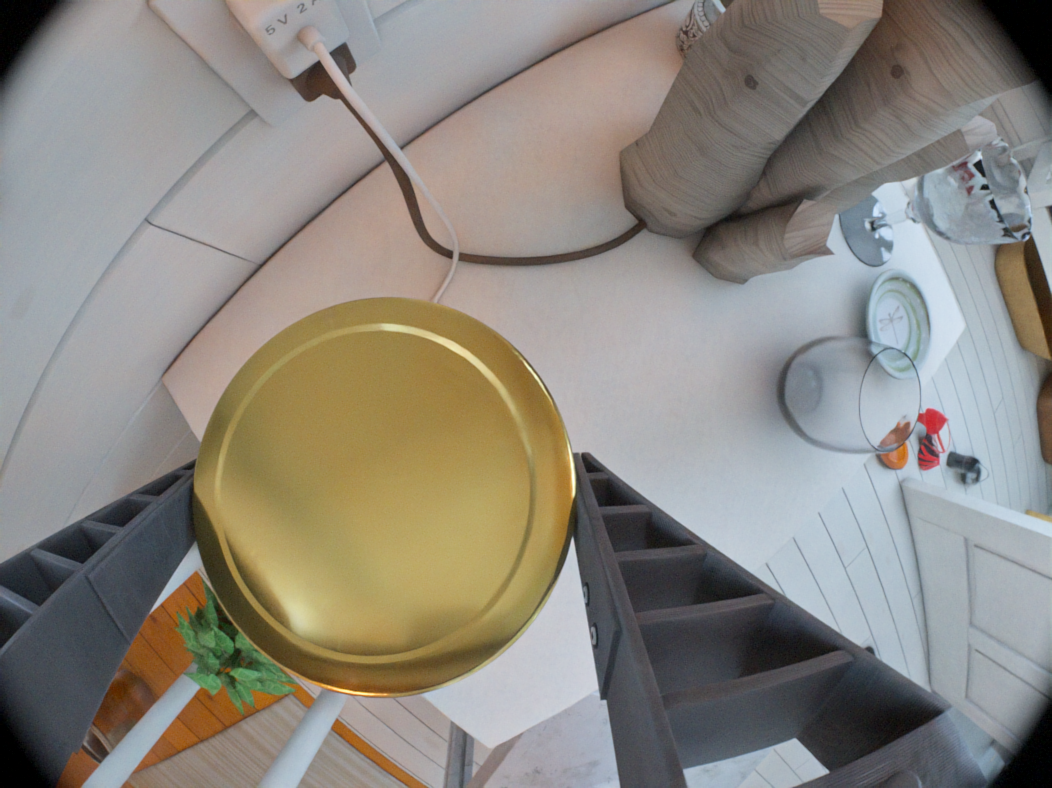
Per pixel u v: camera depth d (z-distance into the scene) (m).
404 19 0.176
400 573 0.080
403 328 0.097
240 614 0.076
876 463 0.940
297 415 0.091
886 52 0.098
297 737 0.327
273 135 0.194
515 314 0.310
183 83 0.119
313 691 0.928
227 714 0.929
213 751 0.935
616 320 0.314
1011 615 0.575
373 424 0.090
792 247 0.207
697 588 0.068
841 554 0.956
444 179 0.300
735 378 0.321
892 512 0.957
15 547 0.236
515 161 0.301
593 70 0.296
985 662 0.694
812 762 1.038
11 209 0.086
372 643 0.076
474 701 0.335
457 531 0.083
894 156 0.141
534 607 0.078
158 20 0.083
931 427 0.856
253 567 0.080
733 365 0.320
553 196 0.304
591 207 0.306
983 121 0.122
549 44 0.281
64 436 0.229
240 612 0.077
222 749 0.935
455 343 0.096
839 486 0.333
